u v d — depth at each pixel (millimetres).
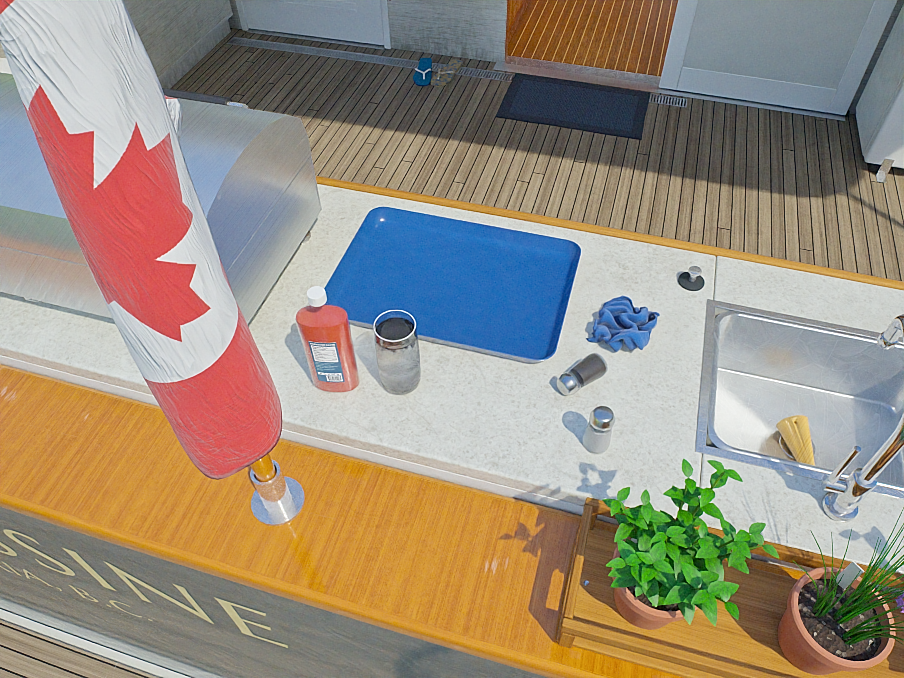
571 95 3351
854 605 780
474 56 3588
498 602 938
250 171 1048
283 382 1121
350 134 3161
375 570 968
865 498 976
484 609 932
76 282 1102
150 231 507
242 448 689
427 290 1248
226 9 3688
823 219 2747
